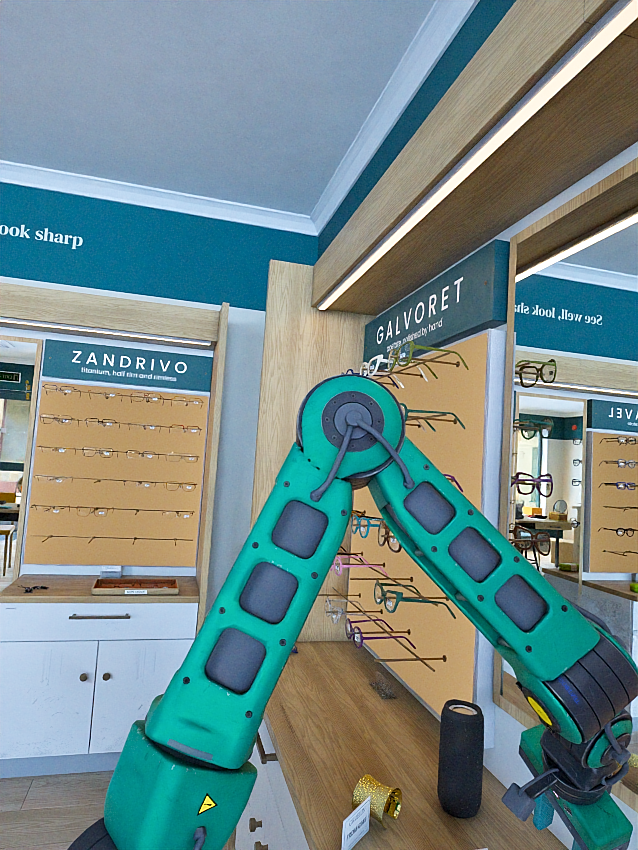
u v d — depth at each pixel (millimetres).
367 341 1927
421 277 1559
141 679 2301
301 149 2332
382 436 506
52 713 2208
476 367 1199
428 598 1221
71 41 1793
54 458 2571
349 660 1697
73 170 2631
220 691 460
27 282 2645
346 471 514
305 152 2353
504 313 1173
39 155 2514
